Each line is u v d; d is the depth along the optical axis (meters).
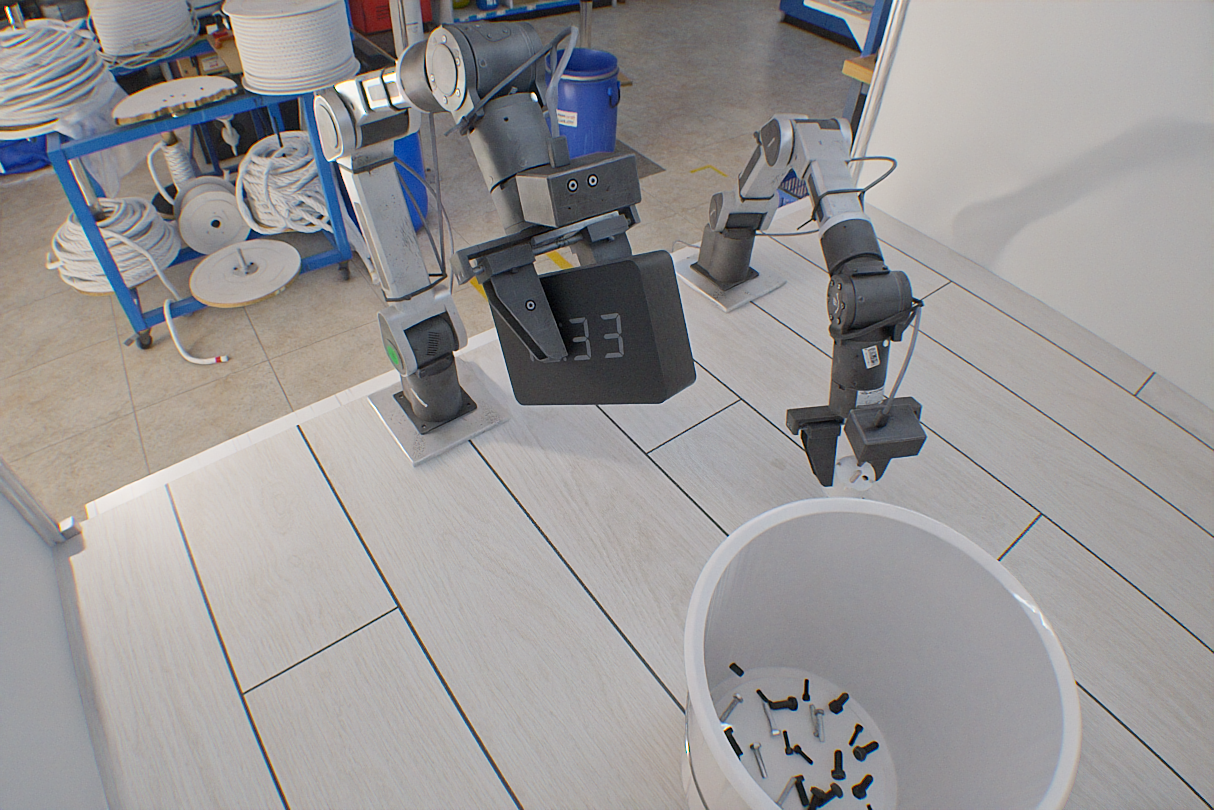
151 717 0.639
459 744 0.640
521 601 0.750
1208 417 0.980
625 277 0.441
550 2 4.959
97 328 2.342
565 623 0.733
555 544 0.803
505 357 0.546
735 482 0.876
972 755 0.506
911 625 0.577
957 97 1.155
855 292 0.666
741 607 0.588
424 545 0.798
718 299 1.140
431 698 0.671
